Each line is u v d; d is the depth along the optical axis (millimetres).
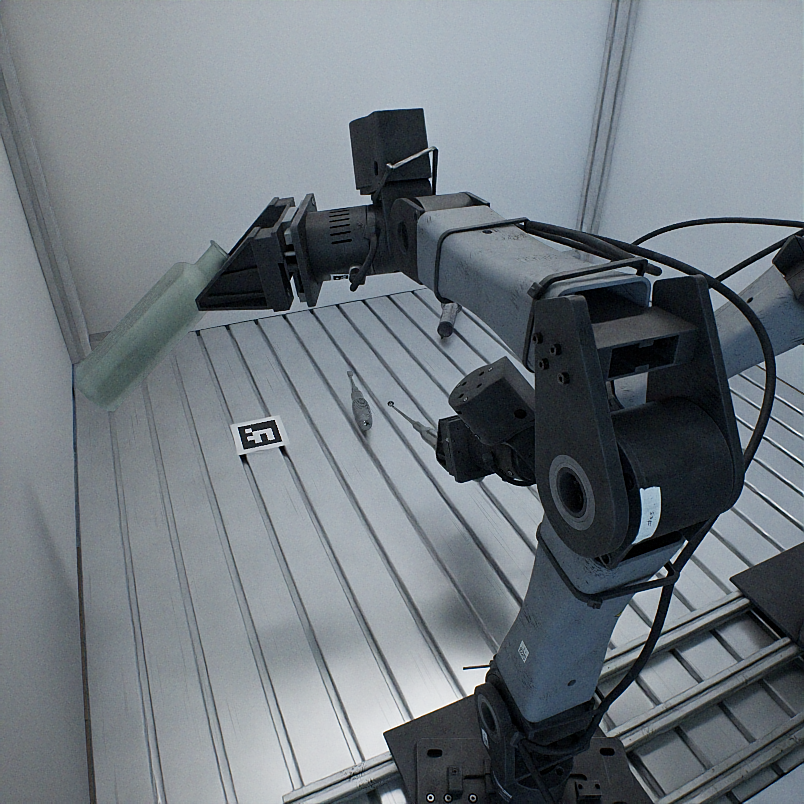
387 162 500
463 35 1161
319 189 1209
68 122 976
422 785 527
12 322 725
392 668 658
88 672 645
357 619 709
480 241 390
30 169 955
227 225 1173
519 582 753
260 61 1046
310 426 1022
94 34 928
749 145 1085
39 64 919
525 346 328
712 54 1106
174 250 1156
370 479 902
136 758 574
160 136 1044
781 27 977
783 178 1041
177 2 951
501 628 700
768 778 561
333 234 533
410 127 501
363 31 1086
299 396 1074
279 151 1140
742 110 1080
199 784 556
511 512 850
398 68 1146
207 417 1019
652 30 1214
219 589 738
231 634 688
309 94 1107
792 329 499
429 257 425
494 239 393
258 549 791
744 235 1139
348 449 957
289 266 528
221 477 901
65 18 902
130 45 956
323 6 1039
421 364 1167
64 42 917
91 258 1102
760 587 714
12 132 926
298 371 1137
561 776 482
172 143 1058
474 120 1263
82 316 1135
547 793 416
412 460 937
